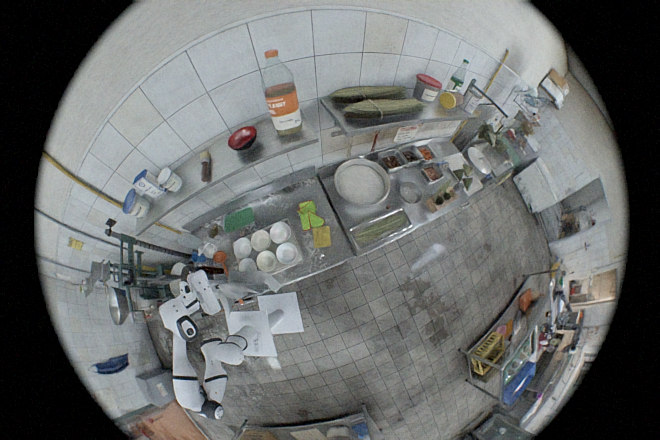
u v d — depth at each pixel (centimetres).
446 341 138.2
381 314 155.2
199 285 51.7
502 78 52.1
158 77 18.4
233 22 17.5
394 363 134.6
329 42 35.6
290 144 53.4
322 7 21.3
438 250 175.8
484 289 155.4
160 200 48.0
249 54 30.7
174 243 102.9
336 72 49.2
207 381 37.0
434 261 171.8
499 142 65.1
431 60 47.2
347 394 122.0
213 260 85.8
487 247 174.1
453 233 182.1
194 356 127.3
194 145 50.8
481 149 152.1
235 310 155.1
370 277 168.5
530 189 172.7
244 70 35.3
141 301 71.4
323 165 107.3
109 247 50.3
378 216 101.1
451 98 52.6
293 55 37.2
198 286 50.9
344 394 122.1
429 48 40.2
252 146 53.9
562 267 116.8
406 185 106.8
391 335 146.8
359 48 40.1
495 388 87.2
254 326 89.4
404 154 113.6
